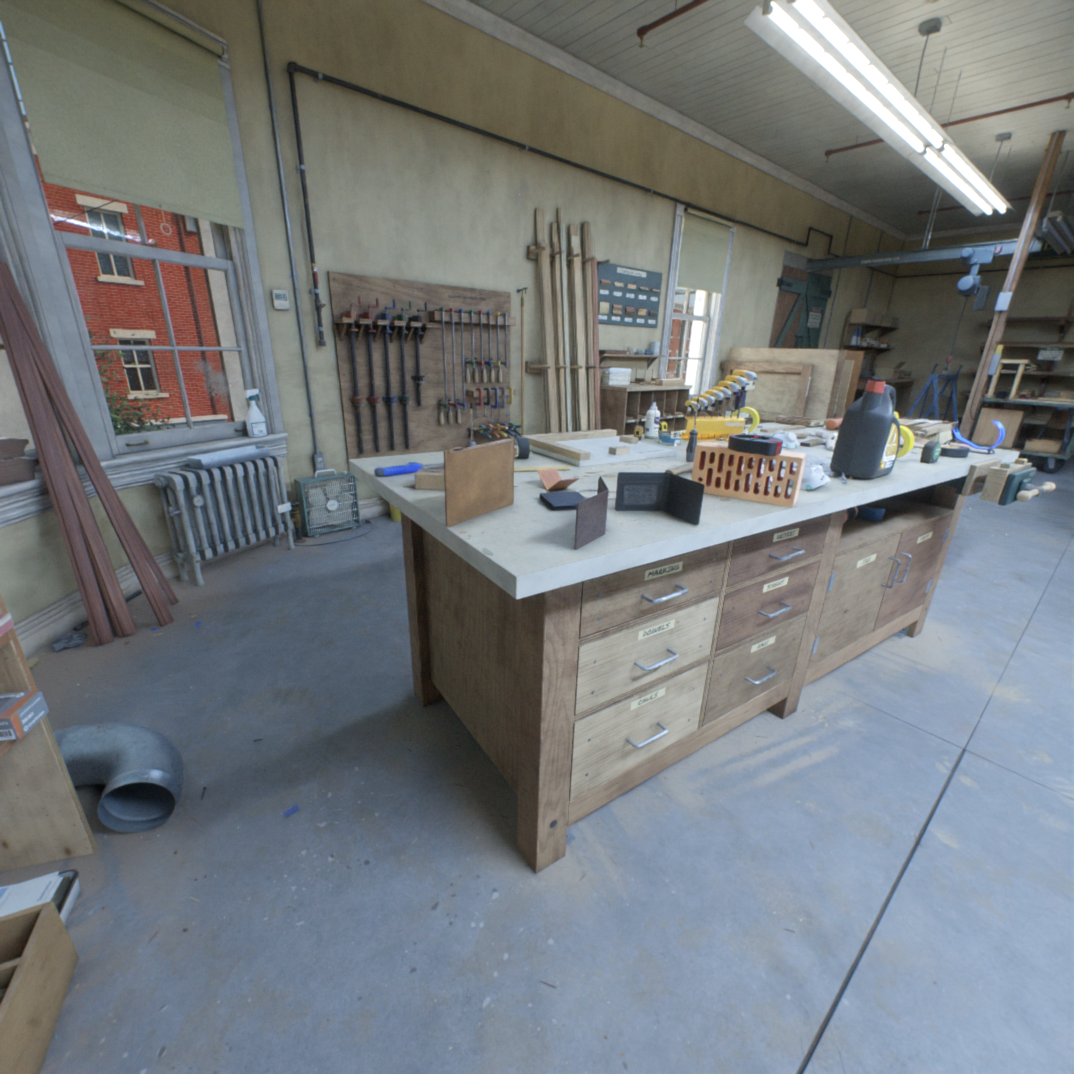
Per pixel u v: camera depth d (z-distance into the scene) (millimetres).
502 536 971
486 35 3338
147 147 2284
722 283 5696
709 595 1290
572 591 1009
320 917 1133
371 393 3455
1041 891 1238
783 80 3960
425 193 3367
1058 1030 980
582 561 873
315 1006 981
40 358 2002
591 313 4429
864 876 1260
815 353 5384
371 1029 951
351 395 3404
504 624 1222
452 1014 976
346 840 1310
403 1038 940
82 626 2210
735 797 1474
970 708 1884
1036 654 2248
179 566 2649
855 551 1701
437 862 1262
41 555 2084
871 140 4996
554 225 4048
